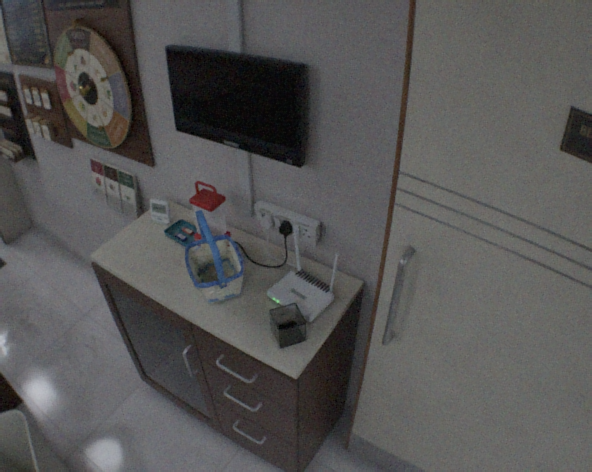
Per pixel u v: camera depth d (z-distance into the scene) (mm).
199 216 1276
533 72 638
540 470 1107
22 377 2006
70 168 2125
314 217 1372
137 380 2056
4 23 1796
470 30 668
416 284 1055
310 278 1369
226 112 1242
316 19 1001
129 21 1311
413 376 1243
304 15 1011
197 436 1834
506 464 1192
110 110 1580
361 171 1184
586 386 865
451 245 934
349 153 1173
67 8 1438
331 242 1390
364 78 1026
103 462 1692
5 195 2712
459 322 1029
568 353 862
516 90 675
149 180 1759
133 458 1725
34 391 1948
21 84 1962
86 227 2390
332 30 996
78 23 1452
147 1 1240
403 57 942
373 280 1380
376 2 897
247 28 1118
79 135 1866
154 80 1423
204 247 1386
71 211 2404
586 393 874
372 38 955
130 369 2104
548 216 753
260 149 1251
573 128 637
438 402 1236
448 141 813
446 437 1305
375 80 1014
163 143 1579
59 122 1916
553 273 801
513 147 734
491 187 804
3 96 2096
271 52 1124
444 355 1119
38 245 2846
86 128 1747
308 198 1342
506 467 1200
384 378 1333
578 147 647
